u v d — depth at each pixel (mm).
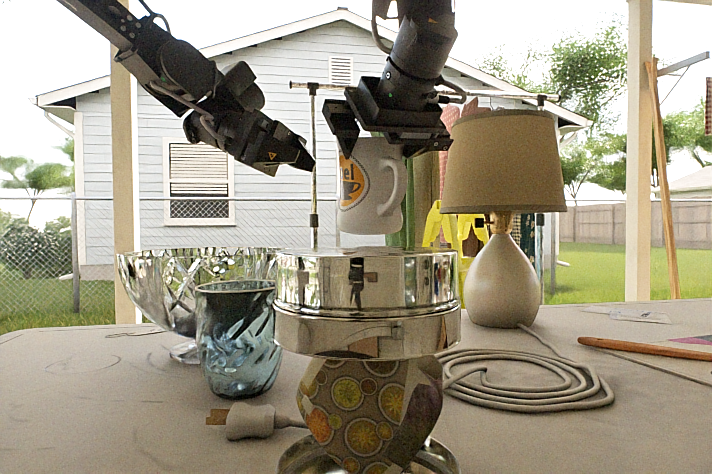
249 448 315
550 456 301
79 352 562
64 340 623
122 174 2088
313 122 2001
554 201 632
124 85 2079
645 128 2608
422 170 2040
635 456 300
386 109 470
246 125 580
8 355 551
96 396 415
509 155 627
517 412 372
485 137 642
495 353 532
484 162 638
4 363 518
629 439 324
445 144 539
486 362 508
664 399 397
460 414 369
